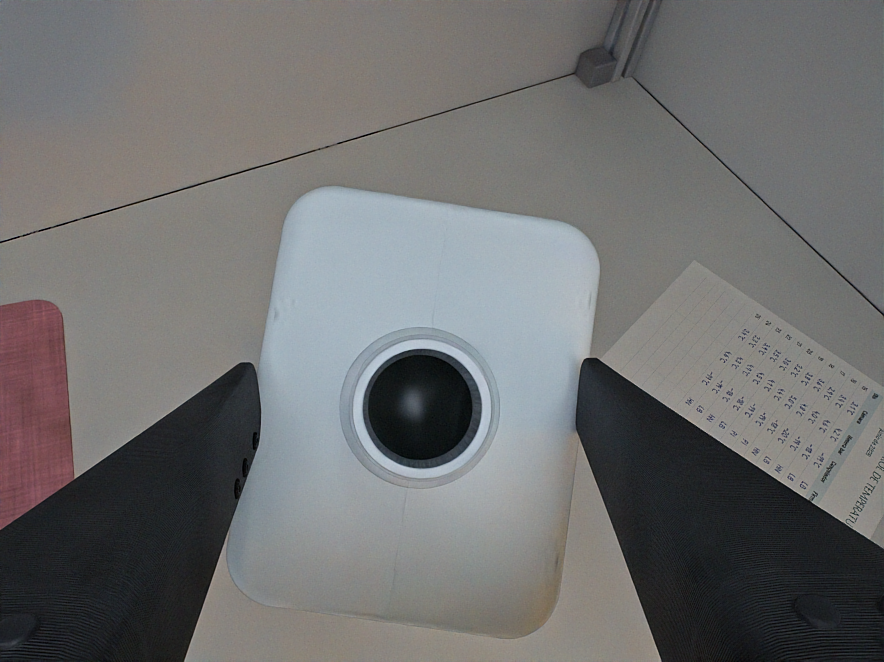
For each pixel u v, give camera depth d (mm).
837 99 791
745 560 87
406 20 804
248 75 752
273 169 857
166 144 765
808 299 838
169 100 727
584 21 958
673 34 951
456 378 327
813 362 786
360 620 585
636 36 987
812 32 788
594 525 653
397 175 875
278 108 805
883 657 73
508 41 913
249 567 147
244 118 791
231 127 792
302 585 148
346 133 889
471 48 888
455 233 156
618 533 121
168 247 774
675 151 960
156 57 684
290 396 148
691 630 89
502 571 146
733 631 80
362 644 575
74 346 694
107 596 83
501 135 938
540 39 941
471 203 863
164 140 760
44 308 710
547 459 149
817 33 783
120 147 739
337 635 576
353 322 146
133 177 776
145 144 752
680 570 93
